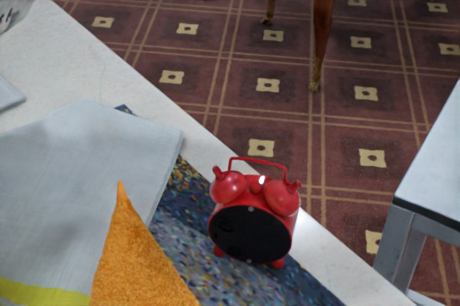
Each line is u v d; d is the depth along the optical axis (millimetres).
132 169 501
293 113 2086
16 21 379
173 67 2277
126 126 531
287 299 413
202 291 415
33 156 500
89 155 502
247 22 2543
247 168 511
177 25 2509
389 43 2448
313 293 417
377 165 1899
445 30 2538
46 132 511
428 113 2107
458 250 1650
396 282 1354
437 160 798
